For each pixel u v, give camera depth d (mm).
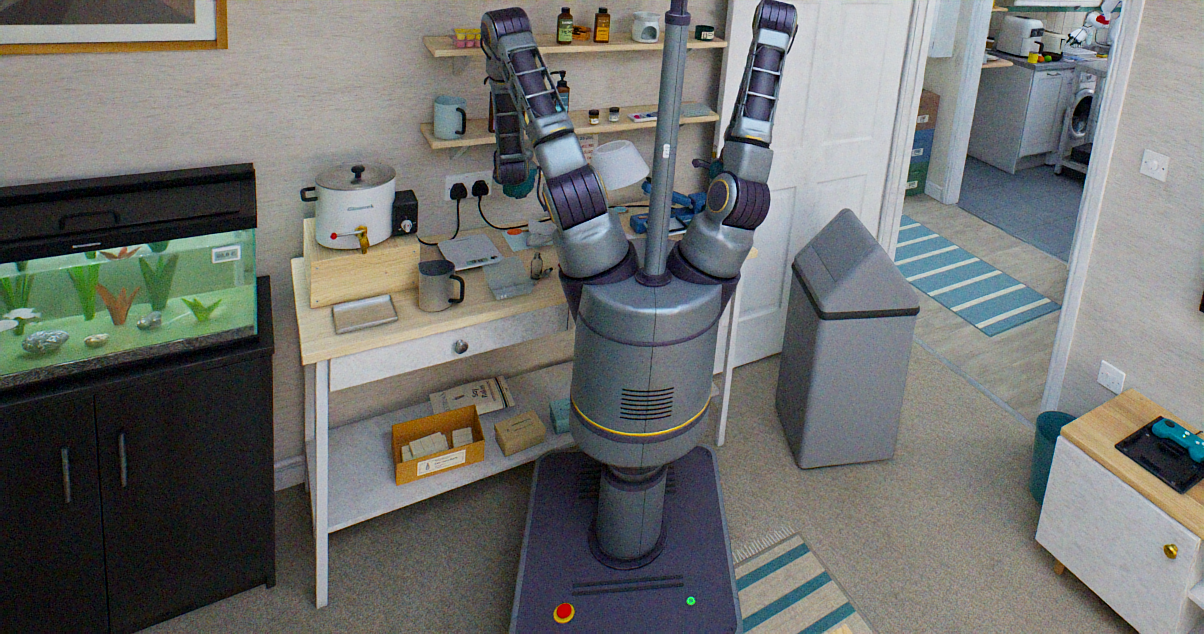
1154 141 2439
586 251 1697
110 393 1663
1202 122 2315
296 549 2098
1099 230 2603
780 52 1937
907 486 2582
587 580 1805
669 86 1648
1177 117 2377
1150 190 2453
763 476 2552
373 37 2161
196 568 1848
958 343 3474
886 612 2114
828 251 2652
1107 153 2556
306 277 2052
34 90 1765
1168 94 2399
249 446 1855
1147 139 2458
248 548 1909
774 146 2957
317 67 2095
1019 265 4331
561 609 1717
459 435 2307
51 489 1640
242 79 1999
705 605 1777
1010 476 2684
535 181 2555
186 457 1780
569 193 1684
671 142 1678
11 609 1648
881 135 3299
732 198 1756
